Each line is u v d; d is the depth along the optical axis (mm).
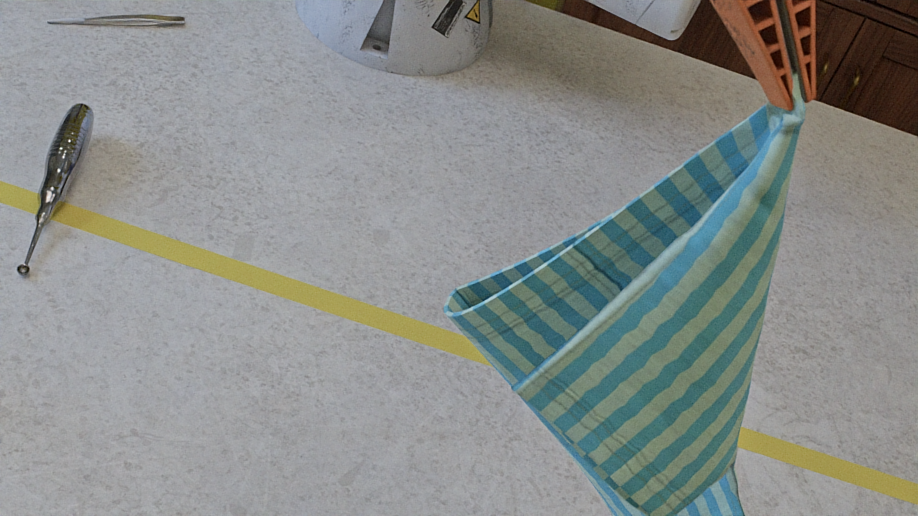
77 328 901
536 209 1129
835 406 1047
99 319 912
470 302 655
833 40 1992
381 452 893
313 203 1059
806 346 1092
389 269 1026
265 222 1028
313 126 1130
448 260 1052
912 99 2033
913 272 1210
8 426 827
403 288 1015
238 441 868
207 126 1093
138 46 1147
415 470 890
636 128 1259
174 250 979
